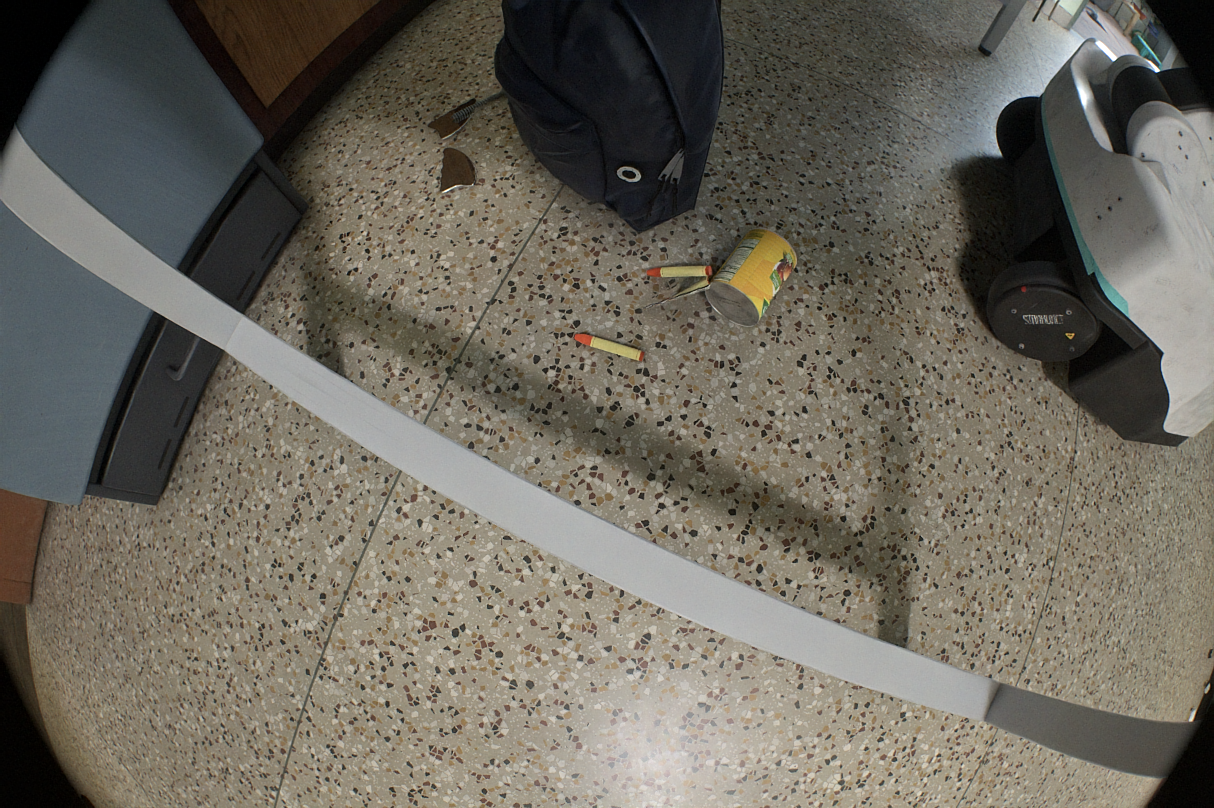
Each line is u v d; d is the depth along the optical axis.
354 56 0.710
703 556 0.534
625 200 0.570
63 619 0.458
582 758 0.474
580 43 0.358
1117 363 0.430
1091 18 1.176
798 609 0.315
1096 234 0.360
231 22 0.394
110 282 0.216
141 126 0.275
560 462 0.560
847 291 0.618
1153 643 0.462
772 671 0.500
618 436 0.568
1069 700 0.459
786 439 0.567
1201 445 0.560
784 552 0.535
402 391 0.579
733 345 0.596
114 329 0.349
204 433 0.562
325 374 0.355
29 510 0.449
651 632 0.513
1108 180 0.323
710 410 0.576
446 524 0.541
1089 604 0.499
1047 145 0.436
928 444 0.566
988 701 0.288
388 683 0.491
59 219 0.147
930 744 0.464
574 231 0.635
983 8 0.905
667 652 0.507
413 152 0.676
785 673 0.499
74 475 0.325
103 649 0.459
